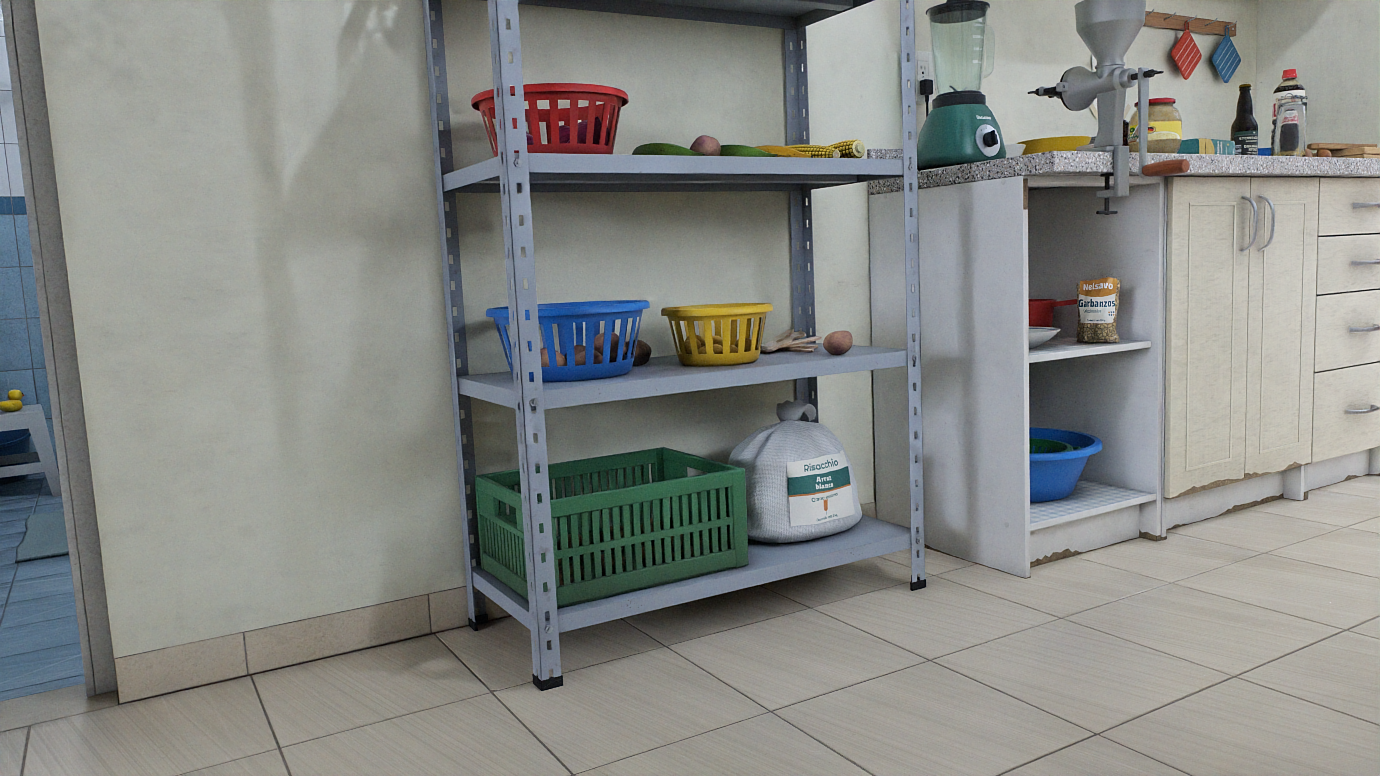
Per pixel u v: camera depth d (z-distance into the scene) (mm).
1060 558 2232
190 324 1703
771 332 2313
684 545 1818
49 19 1569
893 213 2348
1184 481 2336
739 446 2094
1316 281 2556
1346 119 2971
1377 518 2436
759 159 1801
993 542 2181
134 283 1656
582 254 2058
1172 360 2276
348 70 1799
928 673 1659
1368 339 2705
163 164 1664
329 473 1837
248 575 1781
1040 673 1638
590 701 1613
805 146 2036
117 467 1665
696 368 1865
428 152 1882
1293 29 3075
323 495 1835
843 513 2054
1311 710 1466
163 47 1650
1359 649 1673
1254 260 2408
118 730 1589
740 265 2255
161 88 1654
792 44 2268
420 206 1882
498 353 1983
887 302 2397
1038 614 1904
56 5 1572
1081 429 2483
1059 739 1415
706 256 2208
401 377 1889
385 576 1905
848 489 2071
